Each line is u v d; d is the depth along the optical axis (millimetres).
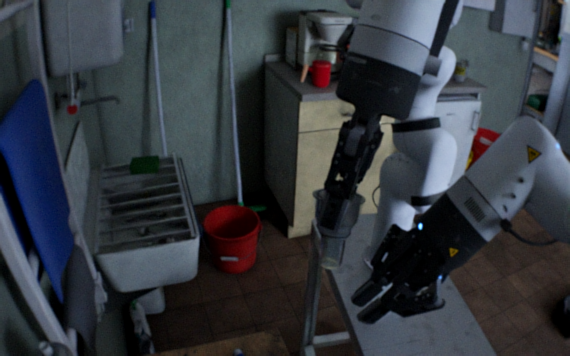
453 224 394
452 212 398
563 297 1895
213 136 2327
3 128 461
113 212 1568
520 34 2522
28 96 582
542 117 3960
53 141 723
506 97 3018
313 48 1962
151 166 1454
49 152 698
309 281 1334
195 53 2022
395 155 939
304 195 2088
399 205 958
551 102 3688
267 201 2601
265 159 2492
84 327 712
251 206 2398
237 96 2247
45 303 529
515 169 365
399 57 336
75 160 1221
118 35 938
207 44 2019
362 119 356
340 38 2264
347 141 334
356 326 900
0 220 420
